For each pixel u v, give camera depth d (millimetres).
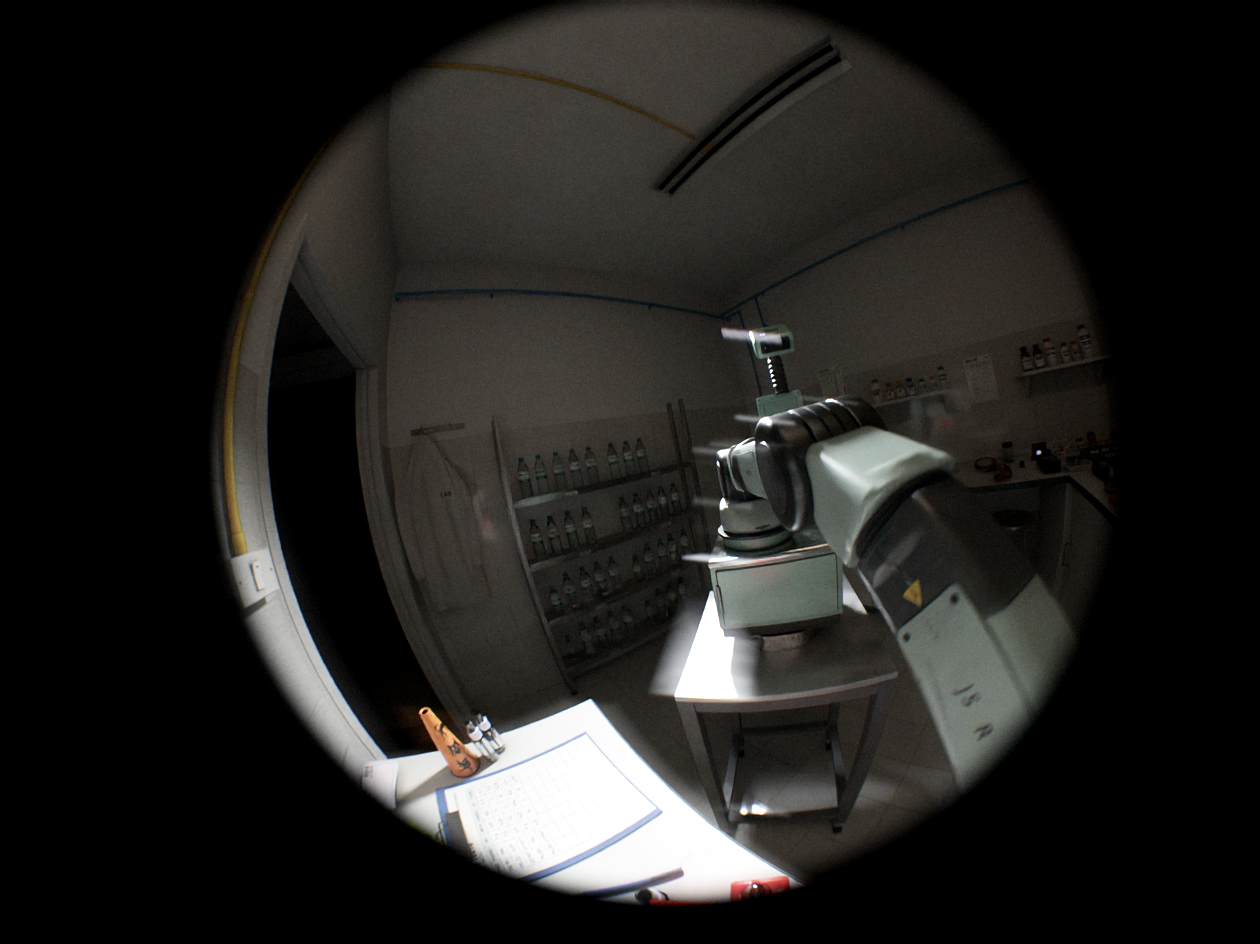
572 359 1864
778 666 453
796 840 324
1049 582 604
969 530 82
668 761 832
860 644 429
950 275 1213
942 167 846
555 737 354
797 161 1115
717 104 759
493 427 1488
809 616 477
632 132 891
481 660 1221
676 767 792
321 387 1883
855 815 338
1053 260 546
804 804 470
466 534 1286
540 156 903
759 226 1767
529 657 1396
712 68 558
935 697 61
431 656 934
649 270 2204
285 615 167
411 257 1172
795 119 813
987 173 662
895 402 1602
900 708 728
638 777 268
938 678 64
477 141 680
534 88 528
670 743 943
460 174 814
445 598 1150
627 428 2051
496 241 1392
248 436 164
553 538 1538
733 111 779
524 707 1201
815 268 2021
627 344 2140
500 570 1419
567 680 1346
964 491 95
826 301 2025
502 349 1585
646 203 1427
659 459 2178
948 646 65
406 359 1219
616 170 1123
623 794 232
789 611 484
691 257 2108
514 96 532
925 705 665
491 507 1452
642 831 167
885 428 187
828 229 1783
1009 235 754
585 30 320
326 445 3670
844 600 599
